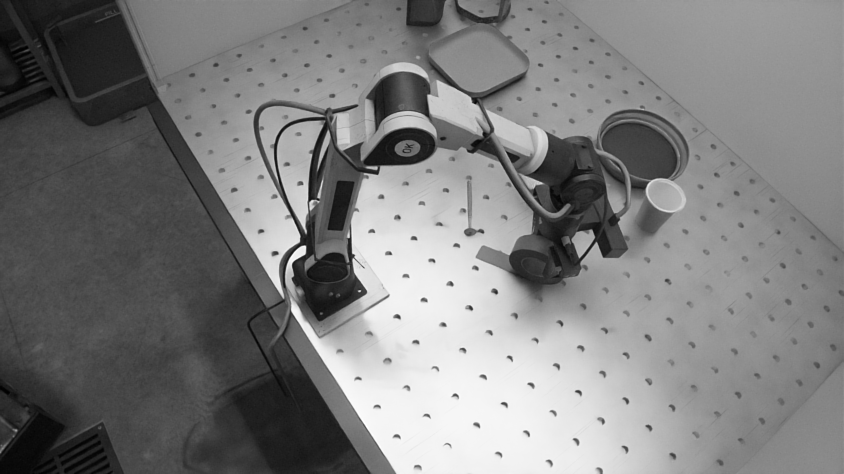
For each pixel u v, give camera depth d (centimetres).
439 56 124.0
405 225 102.0
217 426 162.7
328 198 69.8
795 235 106.4
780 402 90.5
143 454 157.2
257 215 101.1
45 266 184.2
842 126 94.1
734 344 94.2
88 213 195.4
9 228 190.4
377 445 83.1
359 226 101.3
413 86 60.6
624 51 127.3
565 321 94.5
